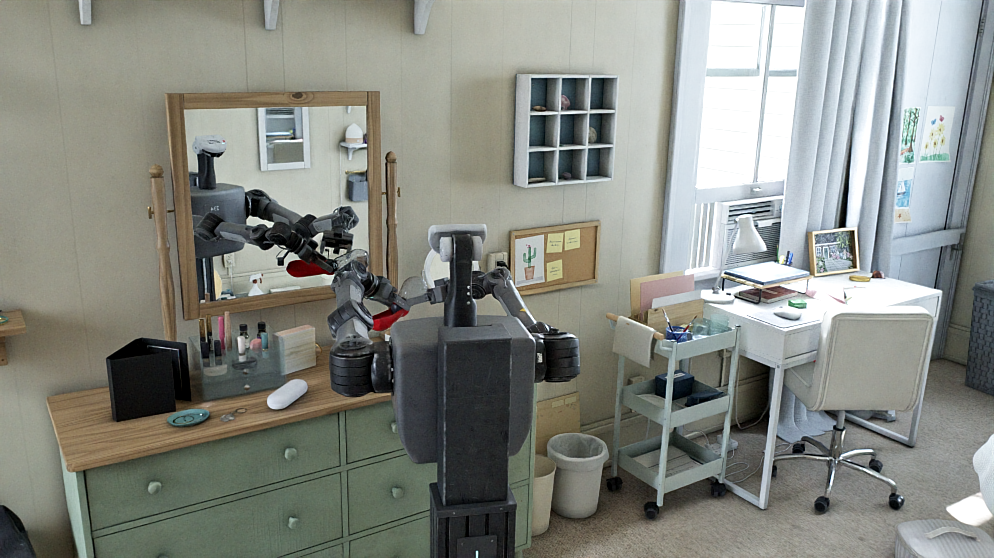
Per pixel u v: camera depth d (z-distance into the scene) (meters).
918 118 4.417
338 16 2.560
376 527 2.514
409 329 1.734
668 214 3.512
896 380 3.243
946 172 4.701
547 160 3.098
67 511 2.465
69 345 2.358
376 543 2.529
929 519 3.042
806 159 3.806
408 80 2.741
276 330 2.695
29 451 2.366
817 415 4.187
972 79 4.623
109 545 2.075
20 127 2.165
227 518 2.236
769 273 3.562
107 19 2.216
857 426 4.150
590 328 3.462
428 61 2.764
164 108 2.348
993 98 4.690
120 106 2.284
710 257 3.833
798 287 3.743
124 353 2.242
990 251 4.814
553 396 3.439
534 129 3.059
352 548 2.485
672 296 3.263
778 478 3.623
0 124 2.139
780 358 3.188
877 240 4.137
